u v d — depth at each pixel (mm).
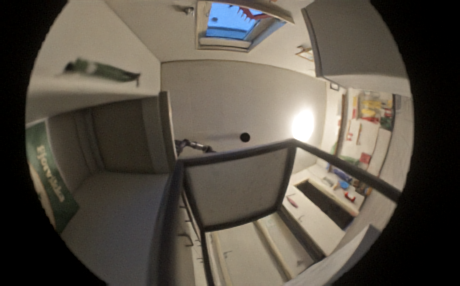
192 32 930
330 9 179
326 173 2471
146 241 138
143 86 1104
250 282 462
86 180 250
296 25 647
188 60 1756
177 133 2023
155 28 722
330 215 1787
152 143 406
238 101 2126
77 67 74
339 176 1956
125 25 504
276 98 2277
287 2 400
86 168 280
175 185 245
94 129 340
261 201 528
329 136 2630
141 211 227
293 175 2859
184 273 145
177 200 200
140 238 140
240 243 1256
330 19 222
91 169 307
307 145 379
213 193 447
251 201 509
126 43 616
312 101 2545
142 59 992
